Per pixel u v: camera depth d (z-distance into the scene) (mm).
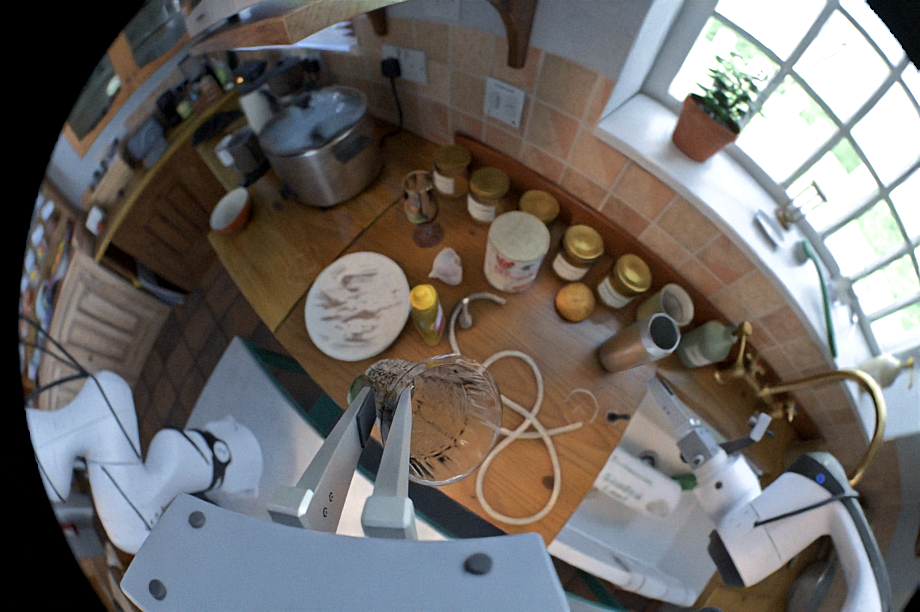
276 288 487
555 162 504
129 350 832
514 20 246
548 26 271
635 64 302
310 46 428
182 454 229
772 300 397
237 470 352
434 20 325
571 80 337
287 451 442
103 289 505
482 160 588
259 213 529
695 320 570
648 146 374
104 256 426
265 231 518
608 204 512
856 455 378
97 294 461
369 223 552
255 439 431
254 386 464
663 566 617
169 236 866
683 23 259
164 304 1078
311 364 458
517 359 510
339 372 463
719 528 220
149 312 958
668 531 681
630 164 409
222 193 1098
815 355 379
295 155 379
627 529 676
